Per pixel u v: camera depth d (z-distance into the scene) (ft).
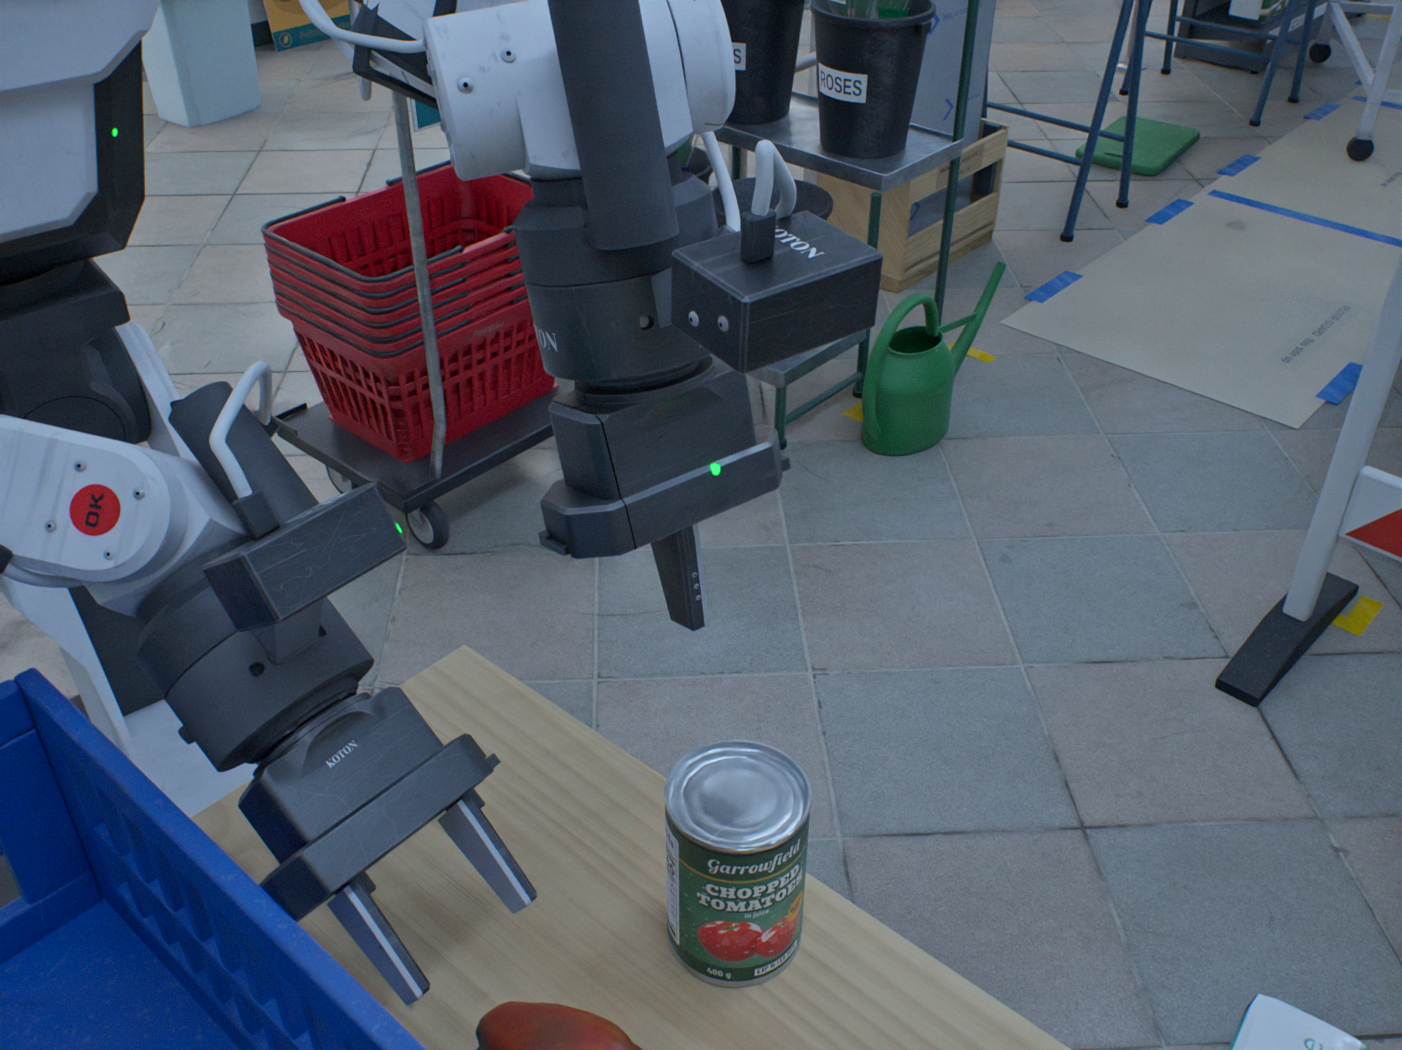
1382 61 12.201
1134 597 7.341
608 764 2.781
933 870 5.795
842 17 8.006
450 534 7.778
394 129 13.330
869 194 10.143
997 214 11.675
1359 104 14.112
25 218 2.812
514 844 2.606
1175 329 9.909
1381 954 5.457
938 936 5.516
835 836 5.950
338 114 13.684
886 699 6.667
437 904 2.488
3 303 3.011
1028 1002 5.265
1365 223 11.540
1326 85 14.660
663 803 2.695
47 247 2.911
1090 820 6.031
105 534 1.958
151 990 2.297
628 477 1.938
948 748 6.393
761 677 6.793
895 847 5.898
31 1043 2.213
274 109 13.795
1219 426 8.811
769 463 2.071
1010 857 5.856
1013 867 5.811
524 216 1.867
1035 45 15.818
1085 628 7.123
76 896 2.401
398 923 2.453
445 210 8.019
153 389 3.339
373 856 1.987
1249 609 7.262
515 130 1.761
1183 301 10.289
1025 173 12.471
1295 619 6.912
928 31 8.112
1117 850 5.891
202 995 2.224
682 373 1.953
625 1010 2.308
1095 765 6.308
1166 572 7.525
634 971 2.373
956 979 2.363
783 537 7.776
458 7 2.312
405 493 7.169
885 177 8.232
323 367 7.486
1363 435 6.255
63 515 1.962
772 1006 2.317
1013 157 12.808
